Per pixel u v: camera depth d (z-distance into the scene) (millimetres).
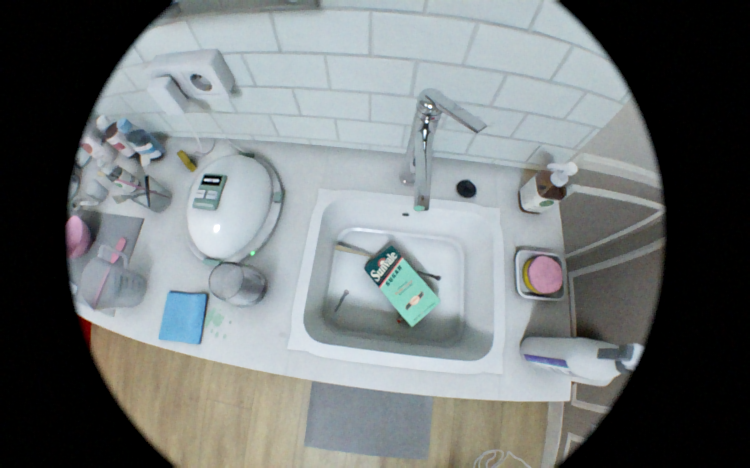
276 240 560
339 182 604
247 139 647
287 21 355
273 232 566
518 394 455
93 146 560
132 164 634
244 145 643
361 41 377
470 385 464
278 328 501
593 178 605
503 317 499
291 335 494
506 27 321
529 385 460
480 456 1113
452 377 469
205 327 501
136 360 1262
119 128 508
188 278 533
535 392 455
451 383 466
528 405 1188
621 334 844
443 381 467
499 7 297
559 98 411
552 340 401
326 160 624
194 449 1122
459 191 586
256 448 1139
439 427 1170
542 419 1160
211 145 645
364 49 390
